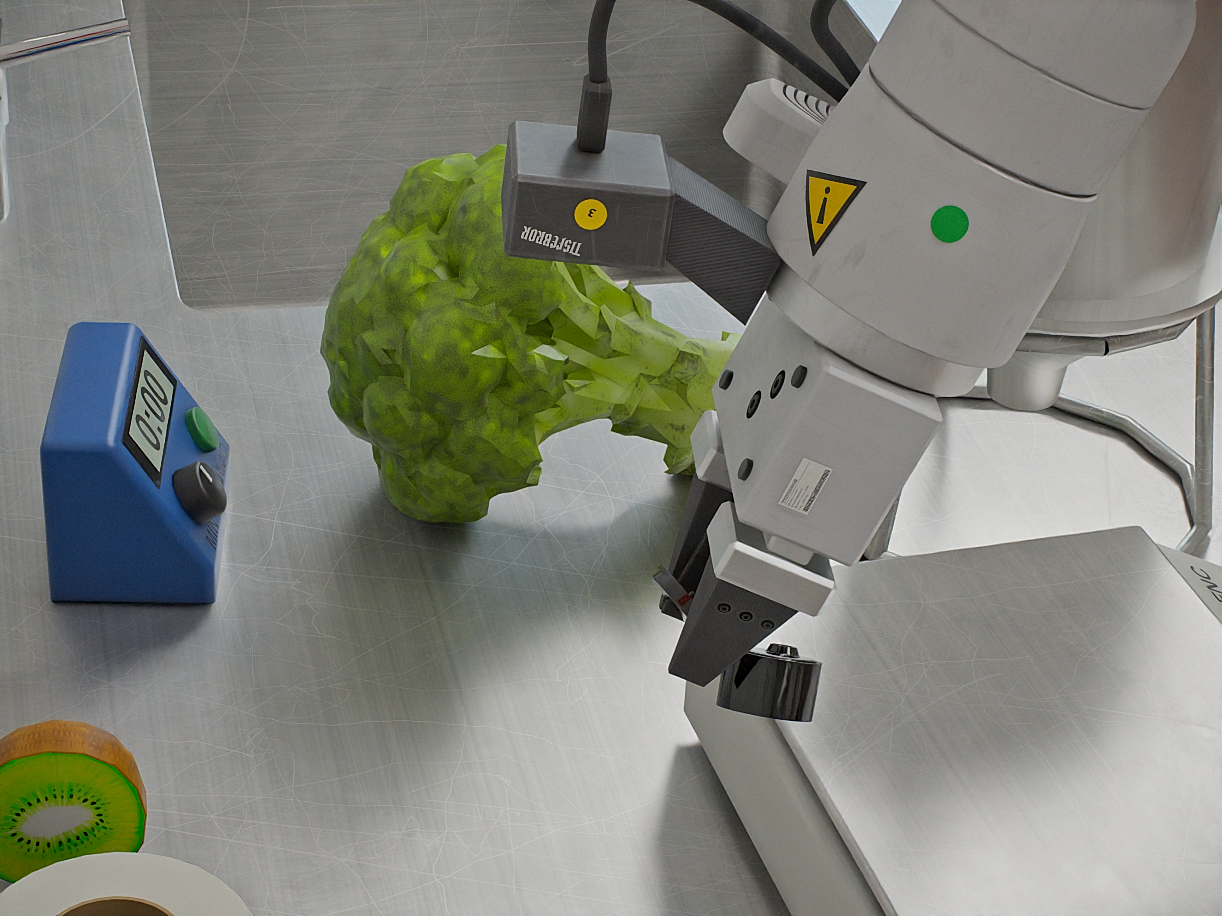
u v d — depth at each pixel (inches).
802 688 29.64
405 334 38.06
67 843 32.67
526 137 27.61
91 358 38.67
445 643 37.88
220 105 61.47
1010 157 26.22
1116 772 32.21
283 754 35.58
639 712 36.76
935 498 41.81
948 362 27.44
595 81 27.24
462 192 38.14
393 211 39.21
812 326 27.38
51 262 46.79
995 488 42.15
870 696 33.24
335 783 35.12
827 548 27.92
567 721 36.51
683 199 27.13
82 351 38.83
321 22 60.95
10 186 49.17
